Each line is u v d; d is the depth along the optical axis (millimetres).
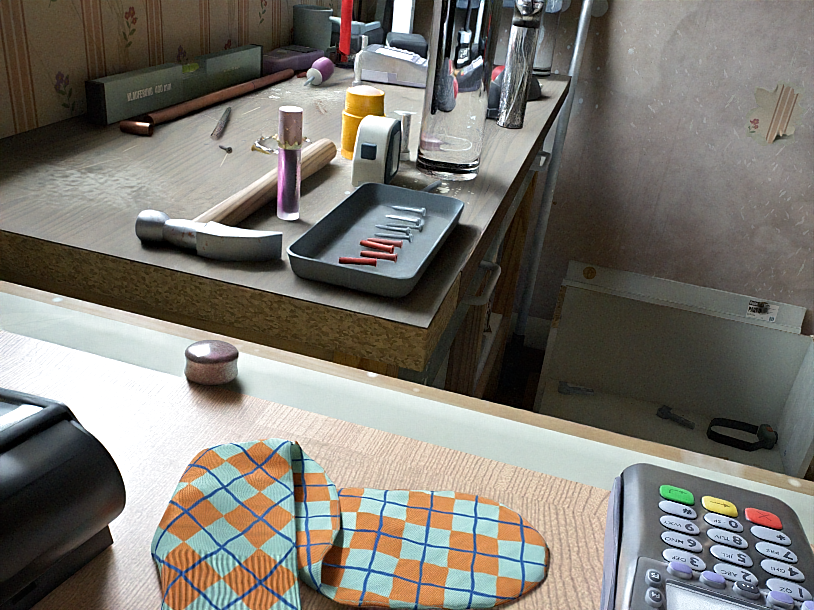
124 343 472
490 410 448
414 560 330
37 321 485
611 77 1772
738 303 1895
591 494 385
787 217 1793
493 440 421
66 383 424
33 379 425
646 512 330
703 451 1739
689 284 1918
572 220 1946
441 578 323
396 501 363
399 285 553
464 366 1214
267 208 705
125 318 500
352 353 557
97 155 792
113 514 291
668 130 1786
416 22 1845
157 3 1037
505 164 918
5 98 813
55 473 271
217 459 351
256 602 297
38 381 423
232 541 318
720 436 1764
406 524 349
